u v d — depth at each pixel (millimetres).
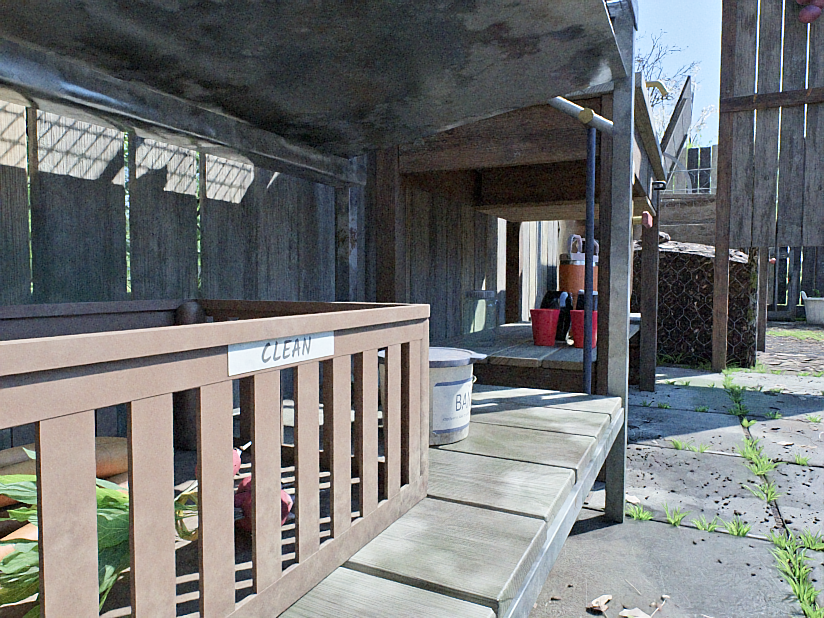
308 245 1165
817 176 2289
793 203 2329
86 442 213
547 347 1367
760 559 812
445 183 1628
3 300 651
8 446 660
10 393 188
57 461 203
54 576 204
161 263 842
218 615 276
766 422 1600
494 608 336
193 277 897
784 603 702
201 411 263
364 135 1004
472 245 2028
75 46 599
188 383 255
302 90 784
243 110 824
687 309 2703
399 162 1300
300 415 330
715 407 1786
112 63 643
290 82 754
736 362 2507
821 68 2269
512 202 1771
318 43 662
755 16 2360
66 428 206
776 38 2331
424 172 1277
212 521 271
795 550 846
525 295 2687
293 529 411
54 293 703
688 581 753
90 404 214
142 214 811
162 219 842
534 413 804
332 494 364
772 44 2338
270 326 300
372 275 1400
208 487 268
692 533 895
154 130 698
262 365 299
